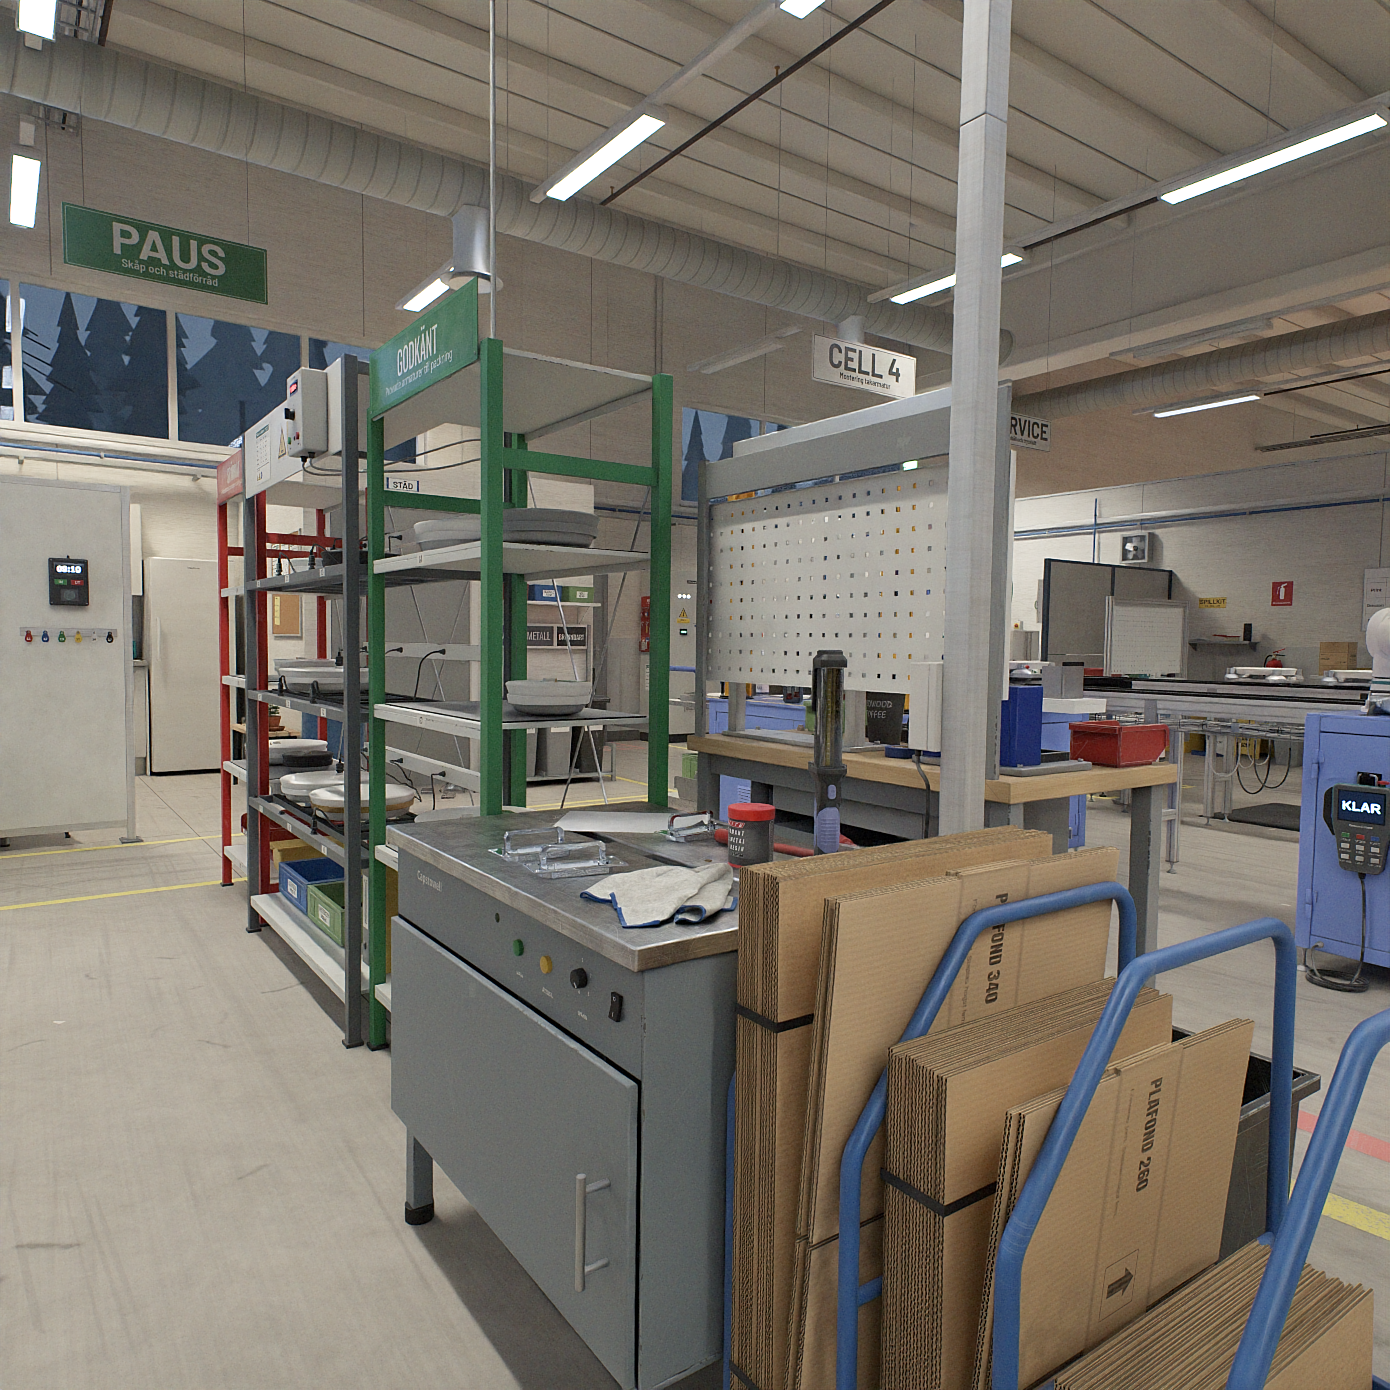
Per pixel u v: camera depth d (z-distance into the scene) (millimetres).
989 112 1458
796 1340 1105
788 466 1985
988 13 1448
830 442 1885
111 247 5325
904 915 1082
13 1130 2231
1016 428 9514
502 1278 1729
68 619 5115
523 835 1794
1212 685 6188
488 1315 1635
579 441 10478
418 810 6382
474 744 7616
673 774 8275
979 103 1463
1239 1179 1459
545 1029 1348
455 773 3139
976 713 1517
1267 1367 719
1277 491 10198
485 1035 1517
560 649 8020
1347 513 9685
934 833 1774
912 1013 1113
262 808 3499
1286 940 1143
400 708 2477
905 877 1221
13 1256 1785
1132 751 1795
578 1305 1286
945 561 1697
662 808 2104
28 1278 1725
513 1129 1440
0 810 4994
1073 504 12098
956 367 1506
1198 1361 932
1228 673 6088
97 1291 1691
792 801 2106
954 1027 1098
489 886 1483
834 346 7298
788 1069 1123
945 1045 1044
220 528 4307
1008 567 1582
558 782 7719
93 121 7852
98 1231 1858
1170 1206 1096
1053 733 4799
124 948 3515
